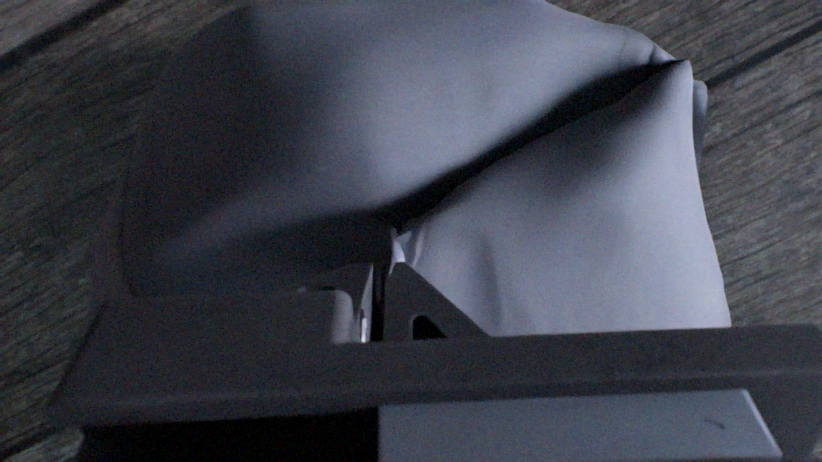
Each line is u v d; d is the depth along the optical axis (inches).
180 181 5.67
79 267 7.17
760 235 6.73
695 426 2.52
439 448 2.47
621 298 5.67
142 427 2.88
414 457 2.44
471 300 5.25
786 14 6.50
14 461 7.45
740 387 2.64
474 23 5.60
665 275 5.81
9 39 6.96
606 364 2.66
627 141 5.53
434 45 5.47
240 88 5.45
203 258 5.68
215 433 2.91
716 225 6.74
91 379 2.67
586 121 5.75
